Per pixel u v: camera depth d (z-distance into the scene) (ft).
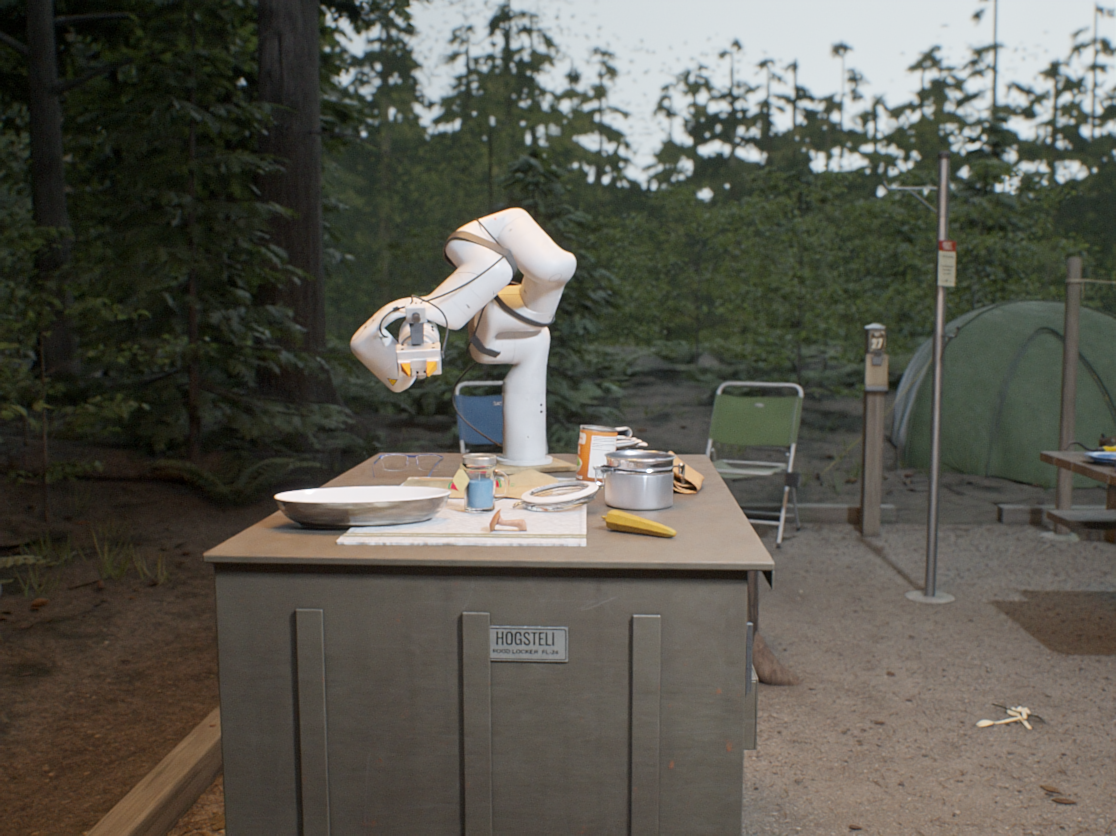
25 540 17.902
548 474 7.352
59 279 21.765
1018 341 27.865
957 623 14.396
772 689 11.893
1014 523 21.236
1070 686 11.879
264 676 4.970
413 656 4.913
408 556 4.842
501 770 4.942
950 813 8.852
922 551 18.841
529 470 6.919
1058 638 13.655
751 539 5.197
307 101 29.222
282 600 4.926
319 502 5.326
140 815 8.099
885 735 10.547
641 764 4.879
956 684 11.996
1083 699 11.465
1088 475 12.223
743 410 20.542
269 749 5.005
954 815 8.796
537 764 4.928
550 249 6.622
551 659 4.866
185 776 8.889
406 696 4.935
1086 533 20.273
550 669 4.878
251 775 5.024
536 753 4.923
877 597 15.770
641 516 5.804
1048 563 17.853
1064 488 19.771
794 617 14.748
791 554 18.629
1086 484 24.701
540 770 4.930
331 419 22.642
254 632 4.951
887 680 12.155
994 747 10.213
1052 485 24.787
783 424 20.082
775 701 11.519
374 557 4.841
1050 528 20.788
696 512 5.918
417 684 4.925
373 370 6.569
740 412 20.546
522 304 7.121
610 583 4.820
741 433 20.423
